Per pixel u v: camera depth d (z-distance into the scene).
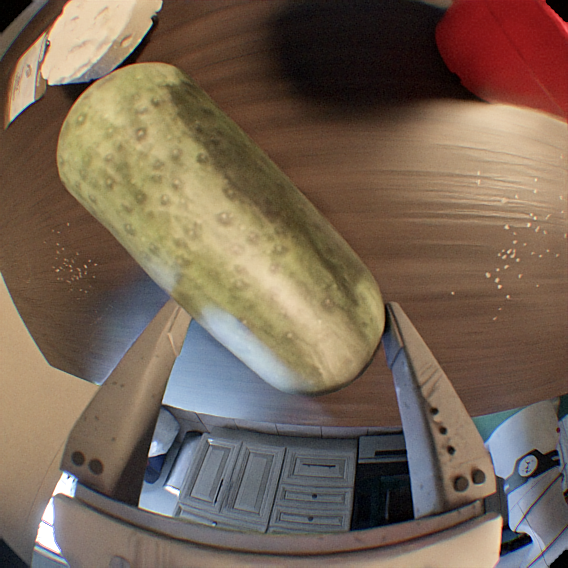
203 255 0.065
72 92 0.085
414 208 0.098
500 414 0.323
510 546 0.687
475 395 0.145
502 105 0.058
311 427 1.666
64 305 0.175
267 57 0.076
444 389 0.068
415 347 0.082
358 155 0.092
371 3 0.055
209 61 0.079
